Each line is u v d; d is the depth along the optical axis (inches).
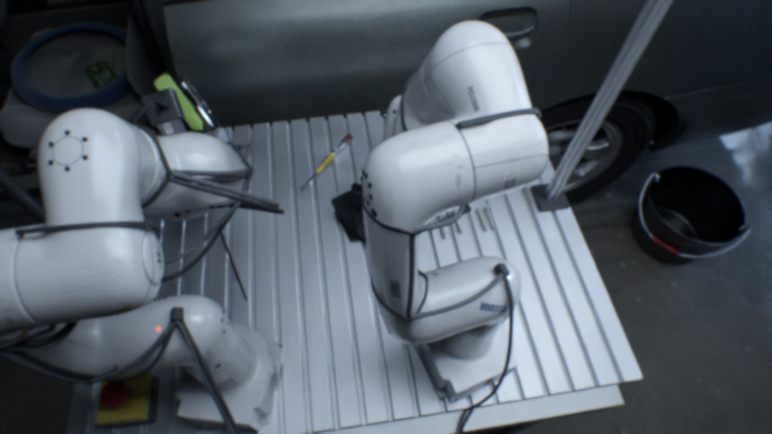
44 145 13.53
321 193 37.10
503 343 27.73
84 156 13.28
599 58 45.48
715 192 66.46
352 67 42.48
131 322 19.98
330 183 37.61
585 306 32.06
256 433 28.22
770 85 53.07
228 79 41.63
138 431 27.81
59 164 13.19
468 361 27.15
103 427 27.91
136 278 13.57
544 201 36.13
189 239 34.87
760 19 45.11
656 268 67.59
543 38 43.07
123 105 59.75
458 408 28.56
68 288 12.96
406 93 21.20
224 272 33.43
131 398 26.82
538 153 16.13
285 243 34.70
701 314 63.82
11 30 67.53
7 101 58.76
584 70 46.29
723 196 65.66
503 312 21.59
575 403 28.79
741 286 66.02
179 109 24.75
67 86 61.44
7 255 12.94
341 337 30.93
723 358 60.57
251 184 38.14
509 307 21.24
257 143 39.86
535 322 31.46
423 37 41.50
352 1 39.51
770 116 60.06
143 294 13.96
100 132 13.71
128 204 13.90
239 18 39.02
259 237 34.97
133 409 26.50
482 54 16.09
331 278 33.20
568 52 44.69
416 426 28.12
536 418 28.34
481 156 15.62
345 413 28.41
